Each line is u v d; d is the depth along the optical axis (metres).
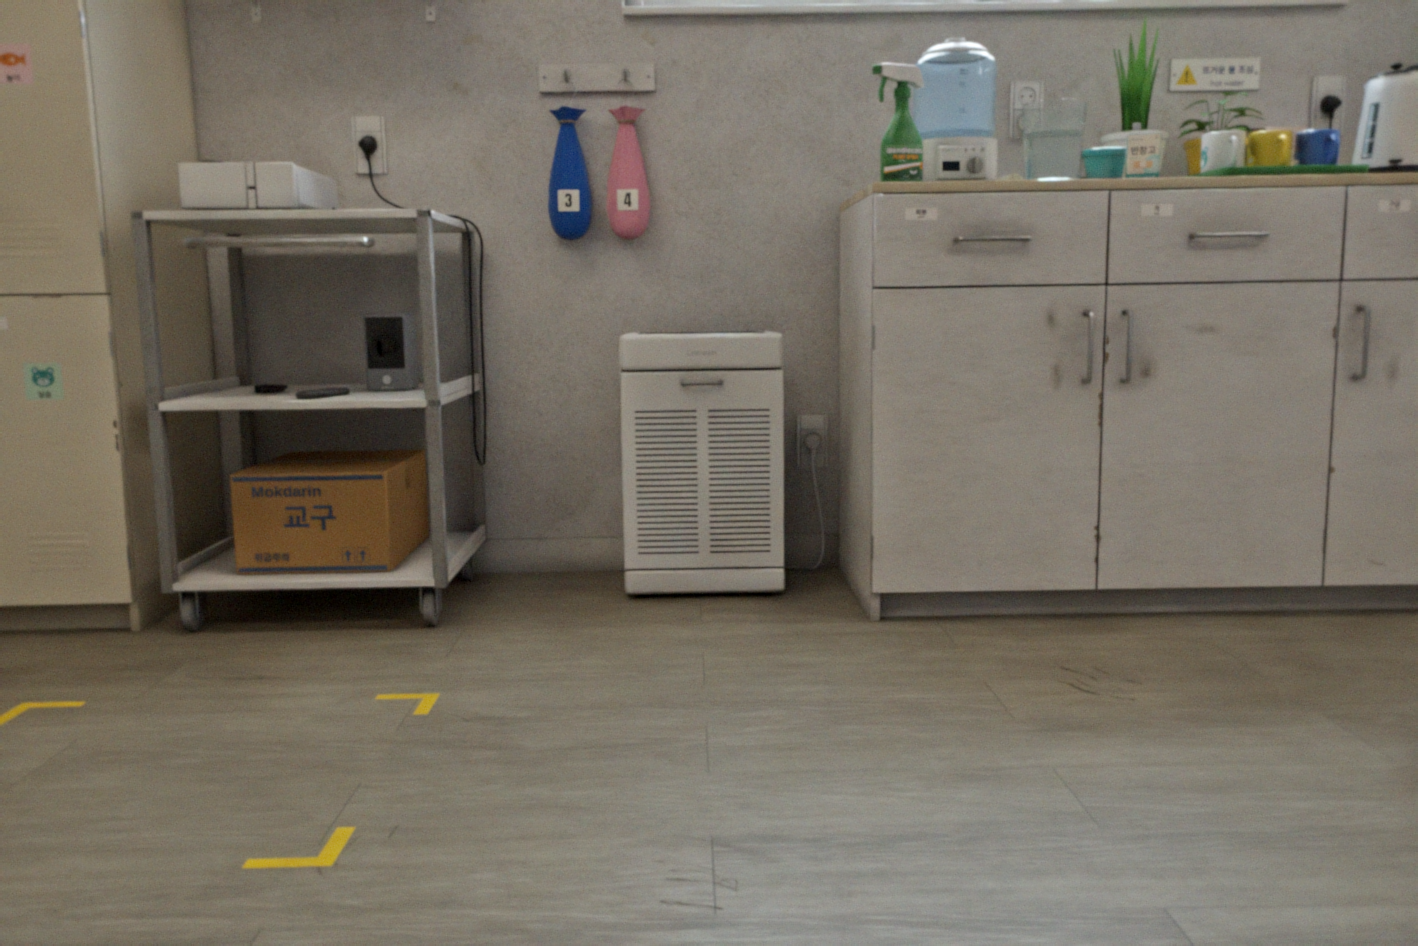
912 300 2.255
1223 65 2.708
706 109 2.703
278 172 2.312
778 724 1.792
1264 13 2.699
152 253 2.242
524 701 1.912
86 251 2.243
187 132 2.631
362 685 2.006
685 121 2.706
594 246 2.741
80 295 2.255
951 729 1.763
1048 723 1.784
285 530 2.359
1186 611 2.402
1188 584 2.342
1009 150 2.729
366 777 1.615
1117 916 1.229
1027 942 1.181
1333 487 2.321
